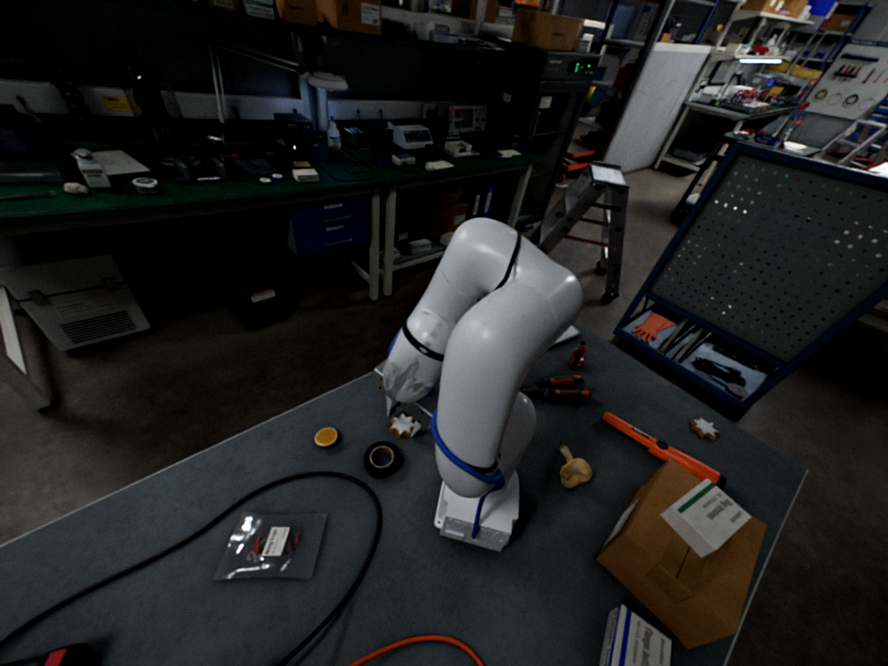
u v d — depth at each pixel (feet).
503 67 8.497
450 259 1.340
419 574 1.940
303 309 7.149
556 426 2.759
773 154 4.992
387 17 7.101
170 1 4.750
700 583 1.790
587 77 8.890
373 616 1.797
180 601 1.757
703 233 5.841
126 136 5.481
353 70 7.200
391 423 2.560
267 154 5.819
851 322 5.041
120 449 4.779
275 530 1.937
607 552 2.030
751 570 1.875
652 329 7.597
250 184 5.077
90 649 1.593
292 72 6.615
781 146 11.417
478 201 9.048
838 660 4.363
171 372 5.686
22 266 4.816
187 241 7.061
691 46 14.387
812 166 4.799
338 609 1.759
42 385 5.285
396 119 8.279
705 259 5.939
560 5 29.519
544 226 9.399
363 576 1.900
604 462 2.598
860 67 23.837
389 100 7.807
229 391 5.573
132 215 4.253
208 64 5.918
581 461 2.315
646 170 17.941
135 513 1.983
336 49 6.846
